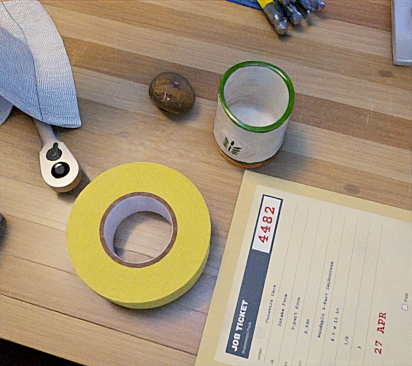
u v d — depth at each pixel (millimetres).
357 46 630
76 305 511
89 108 600
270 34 638
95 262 477
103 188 506
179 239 485
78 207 498
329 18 648
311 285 514
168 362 490
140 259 529
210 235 539
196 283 519
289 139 581
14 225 545
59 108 584
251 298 510
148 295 464
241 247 530
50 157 542
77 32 643
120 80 614
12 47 562
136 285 468
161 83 559
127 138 584
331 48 629
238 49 630
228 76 503
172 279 470
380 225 538
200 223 490
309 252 528
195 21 648
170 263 476
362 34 637
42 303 513
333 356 488
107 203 499
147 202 519
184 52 629
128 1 661
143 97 605
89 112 598
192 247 481
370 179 561
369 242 531
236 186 559
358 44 631
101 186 506
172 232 487
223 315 504
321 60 623
